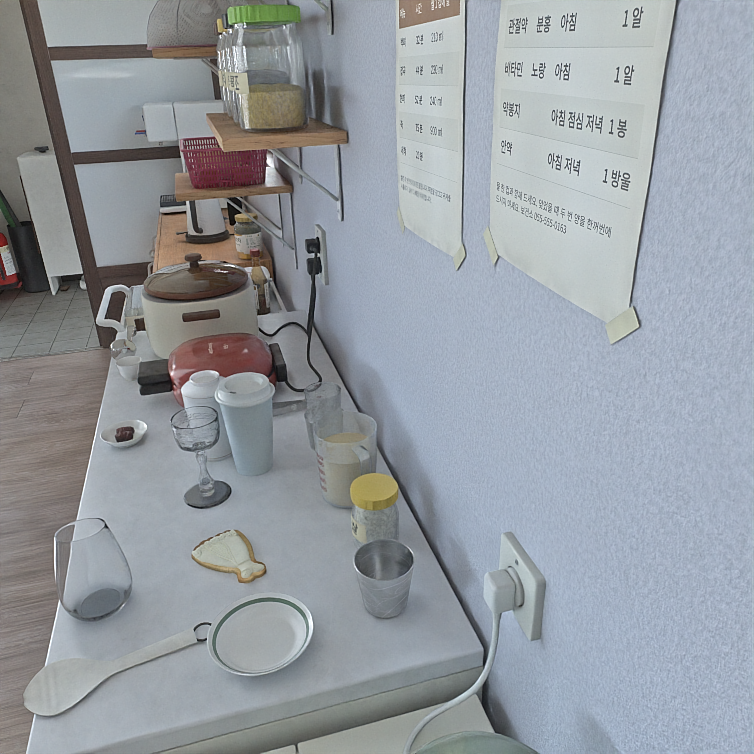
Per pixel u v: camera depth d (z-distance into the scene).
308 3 1.212
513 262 0.554
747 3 0.297
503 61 0.519
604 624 0.500
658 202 0.374
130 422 1.217
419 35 0.692
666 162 0.363
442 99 0.653
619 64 0.386
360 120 0.976
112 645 0.772
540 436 0.558
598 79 0.406
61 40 3.125
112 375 1.448
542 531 0.581
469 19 0.574
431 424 0.853
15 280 4.621
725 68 0.314
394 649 0.755
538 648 0.626
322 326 1.596
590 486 0.491
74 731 0.674
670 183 0.362
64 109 3.245
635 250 0.397
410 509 1.024
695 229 0.349
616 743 0.509
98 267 3.584
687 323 0.365
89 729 0.675
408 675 0.736
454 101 0.625
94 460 1.137
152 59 3.258
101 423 1.255
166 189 3.524
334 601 0.825
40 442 2.856
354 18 0.928
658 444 0.405
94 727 0.677
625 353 0.425
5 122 4.478
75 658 0.746
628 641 0.471
